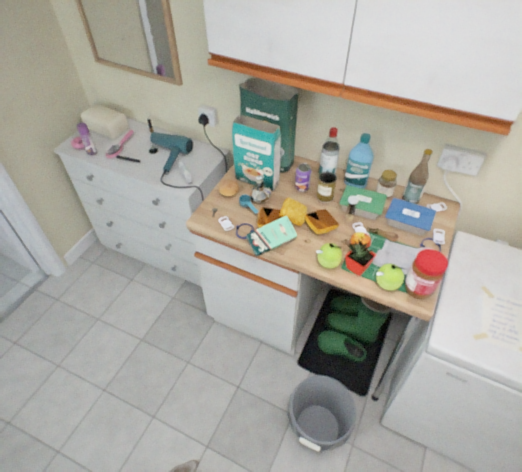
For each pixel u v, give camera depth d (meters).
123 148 2.166
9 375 2.234
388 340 2.348
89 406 2.123
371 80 1.244
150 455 1.976
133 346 2.330
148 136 2.234
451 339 1.425
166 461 1.959
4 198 2.151
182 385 2.185
